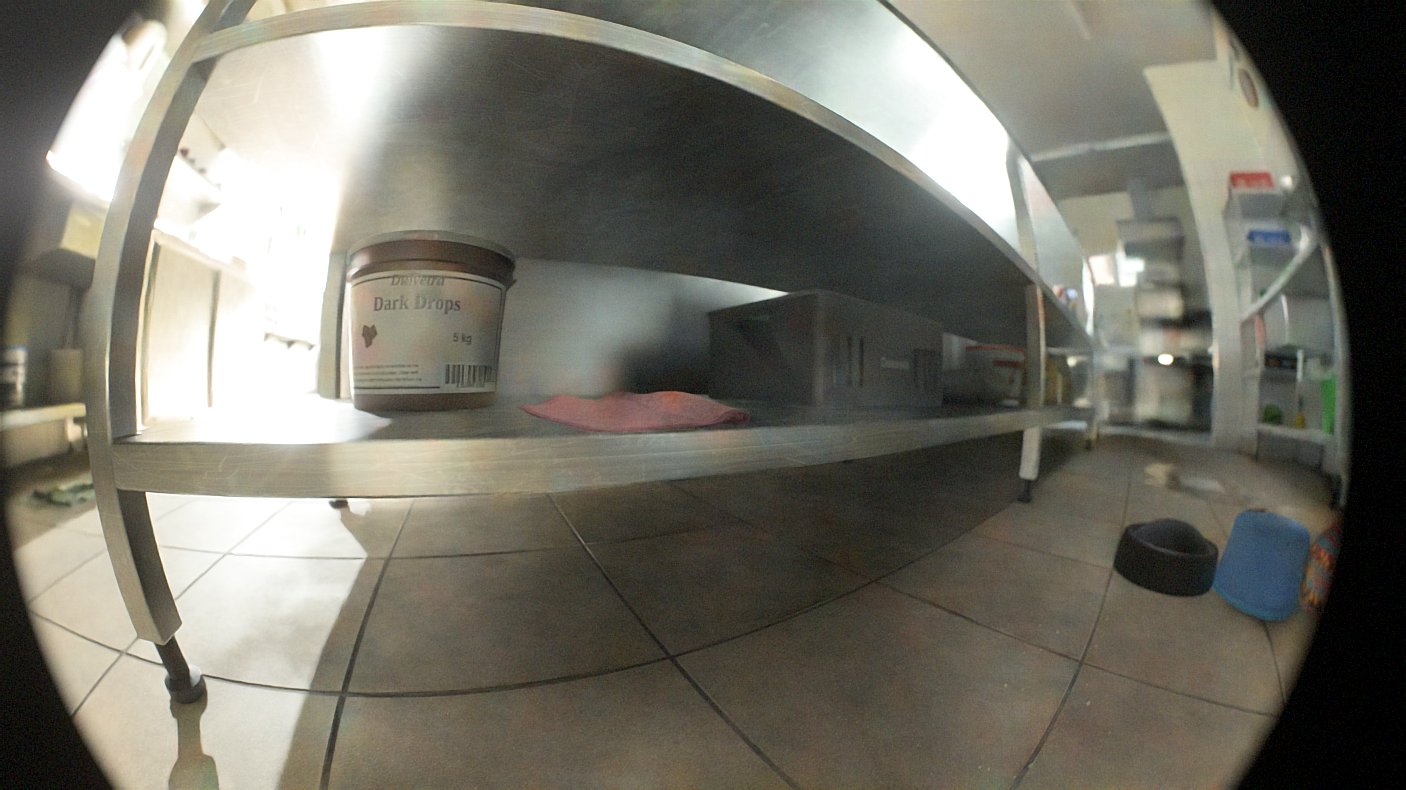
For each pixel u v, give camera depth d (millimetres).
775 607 433
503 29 191
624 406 375
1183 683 102
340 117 234
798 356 590
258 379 1637
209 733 90
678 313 1045
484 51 210
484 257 410
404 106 254
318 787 111
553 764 200
